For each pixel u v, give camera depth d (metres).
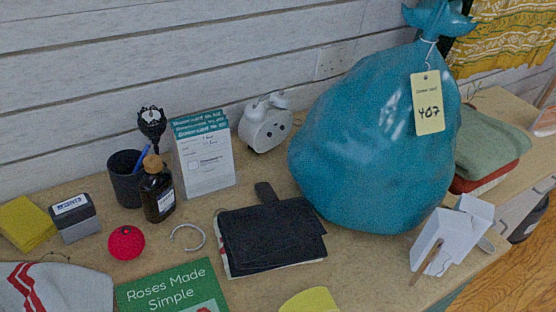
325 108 0.669
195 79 0.797
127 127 0.781
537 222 1.896
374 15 0.965
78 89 0.677
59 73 0.642
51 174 0.755
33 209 0.699
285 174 0.862
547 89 1.898
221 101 0.873
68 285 0.610
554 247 1.987
